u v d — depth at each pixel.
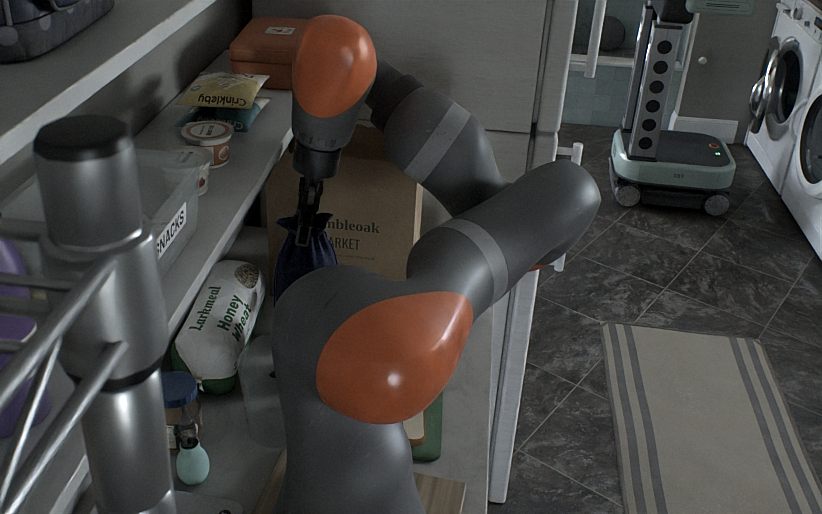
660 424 2.752
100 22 0.800
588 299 3.406
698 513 2.422
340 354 0.933
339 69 1.220
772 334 3.227
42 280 0.205
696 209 4.149
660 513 2.418
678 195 4.047
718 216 4.089
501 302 2.068
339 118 1.267
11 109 0.595
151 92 1.410
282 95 1.543
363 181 1.606
